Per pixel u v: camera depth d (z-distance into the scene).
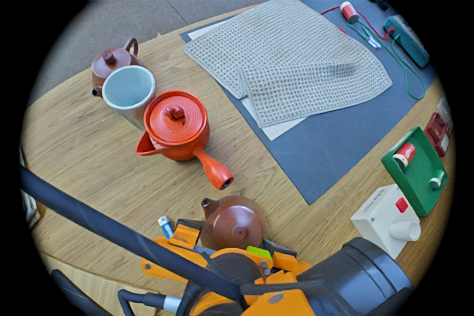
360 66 0.444
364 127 0.391
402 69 0.482
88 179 0.284
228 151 0.333
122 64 0.289
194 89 0.358
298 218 0.317
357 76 0.430
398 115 0.422
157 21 1.543
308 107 0.378
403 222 0.266
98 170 0.290
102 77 0.278
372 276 0.071
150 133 0.231
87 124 0.308
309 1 0.501
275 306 0.056
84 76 0.333
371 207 0.307
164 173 0.306
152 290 0.251
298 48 0.424
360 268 0.076
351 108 0.401
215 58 0.379
